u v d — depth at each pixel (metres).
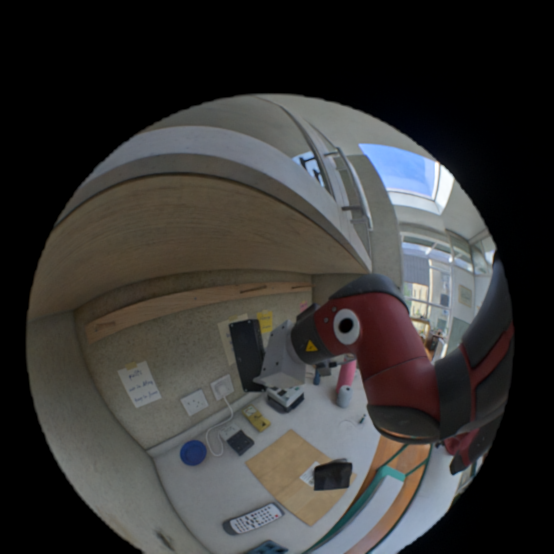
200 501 0.180
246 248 0.215
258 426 0.451
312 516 0.144
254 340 0.316
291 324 0.286
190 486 0.221
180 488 0.202
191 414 0.398
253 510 0.180
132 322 0.227
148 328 0.274
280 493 0.230
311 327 0.192
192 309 0.357
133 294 0.223
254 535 0.095
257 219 0.111
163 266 0.197
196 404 0.411
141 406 0.271
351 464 0.232
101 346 0.171
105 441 0.089
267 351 0.288
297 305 0.732
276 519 0.145
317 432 0.421
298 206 0.089
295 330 0.221
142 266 0.148
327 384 0.664
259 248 0.223
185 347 0.364
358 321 0.128
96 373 0.157
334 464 0.253
